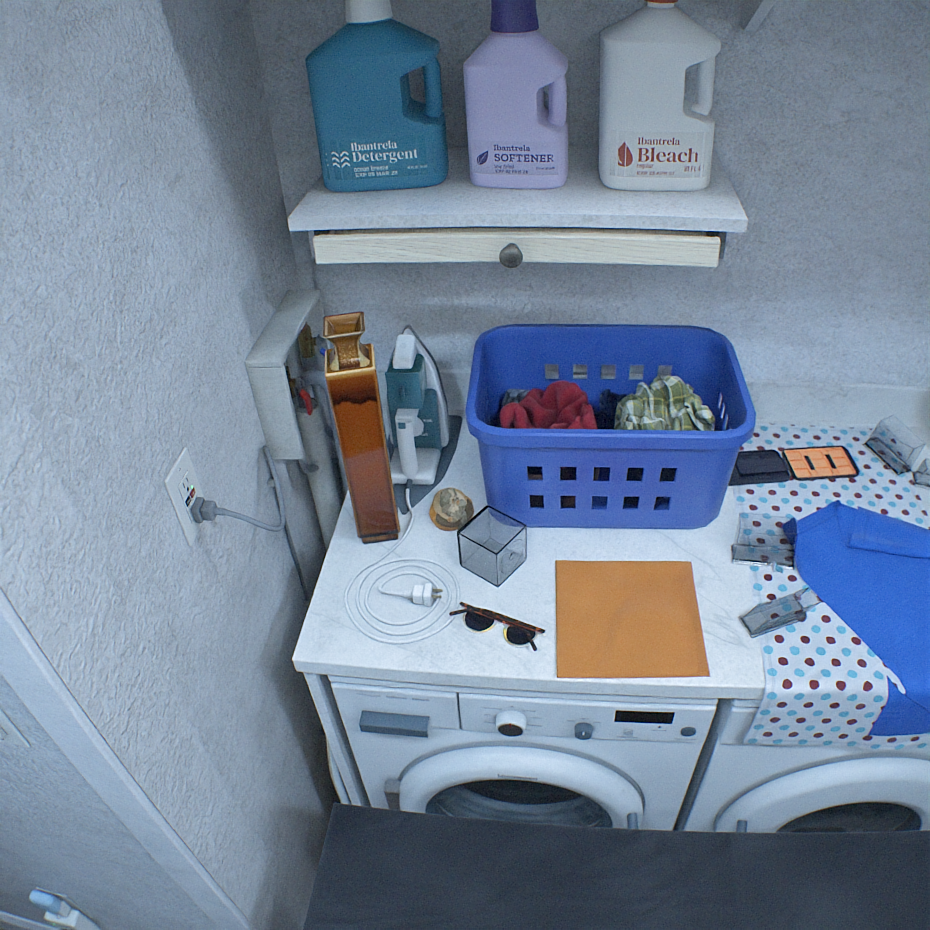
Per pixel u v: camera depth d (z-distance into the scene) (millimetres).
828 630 1102
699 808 1335
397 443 1454
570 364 1419
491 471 1244
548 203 1030
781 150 1163
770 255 1285
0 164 626
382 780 1401
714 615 1146
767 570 1200
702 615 1149
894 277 1268
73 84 717
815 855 948
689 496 1226
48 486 663
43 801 926
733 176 1206
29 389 699
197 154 1008
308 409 1318
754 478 1363
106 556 846
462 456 1470
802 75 1079
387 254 1059
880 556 1198
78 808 915
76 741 742
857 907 883
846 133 1124
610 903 934
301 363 1471
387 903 956
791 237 1257
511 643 1132
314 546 1605
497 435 1163
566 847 1000
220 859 1028
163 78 895
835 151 1146
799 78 1083
